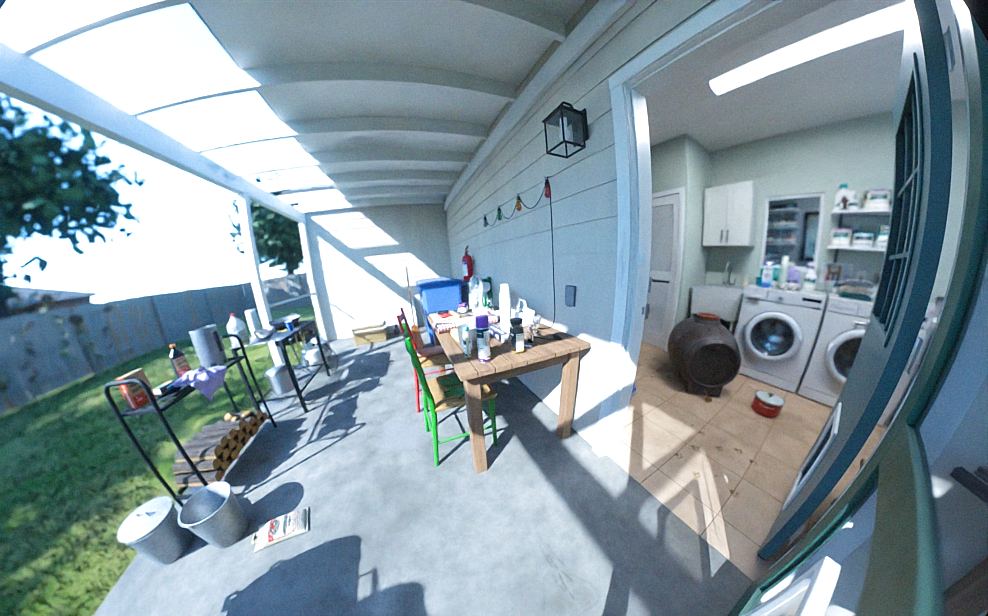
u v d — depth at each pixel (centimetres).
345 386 230.5
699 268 235.4
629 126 73.9
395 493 109.0
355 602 56.6
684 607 44.5
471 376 97.8
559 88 101.5
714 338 148.5
